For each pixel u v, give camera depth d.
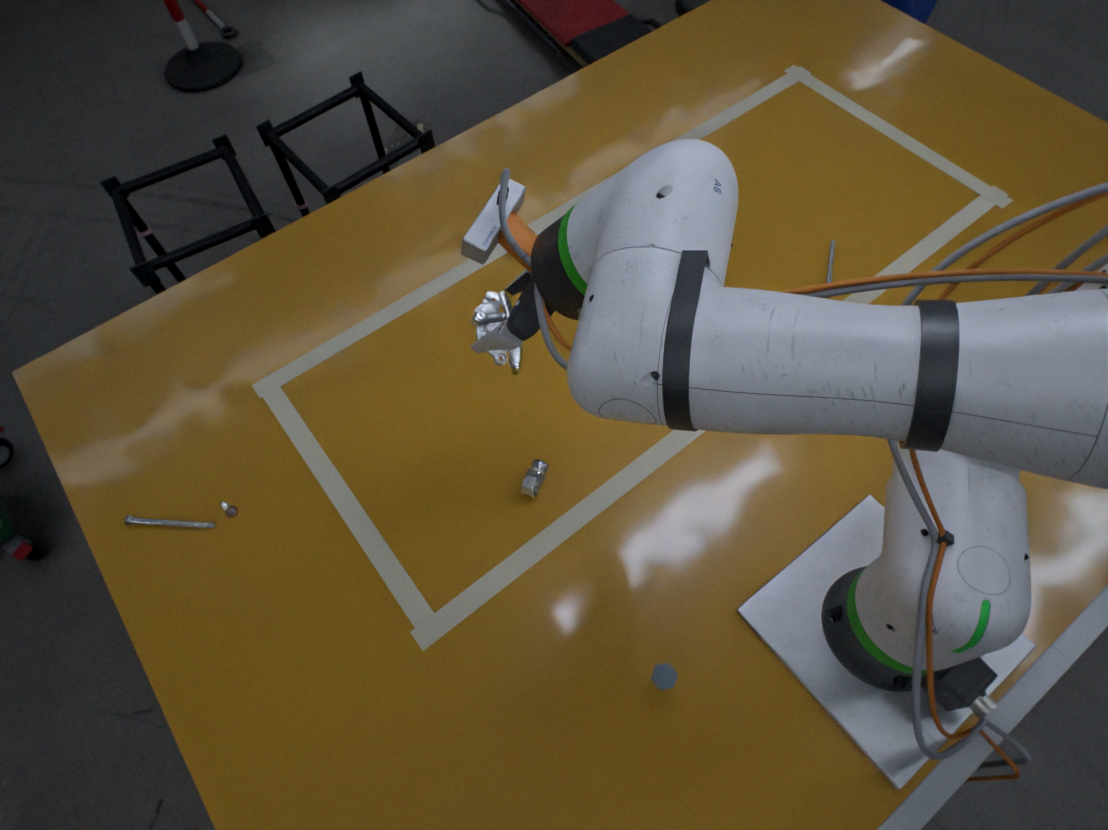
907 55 1.464
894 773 0.810
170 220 2.337
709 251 0.507
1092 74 2.491
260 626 0.937
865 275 1.183
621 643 0.905
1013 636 0.662
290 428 1.086
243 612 0.947
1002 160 1.302
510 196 0.670
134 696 1.591
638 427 1.060
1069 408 0.380
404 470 1.041
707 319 0.460
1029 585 0.685
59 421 1.111
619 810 0.813
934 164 1.304
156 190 2.412
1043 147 1.313
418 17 2.847
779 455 1.026
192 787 1.494
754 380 0.447
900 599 0.709
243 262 1.261
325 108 1.766
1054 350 0.384
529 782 0.831
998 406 0.398
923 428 0.422
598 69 1.487
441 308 1.189
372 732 0.866
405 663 0.905
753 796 0.814
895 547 0.734
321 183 1.619
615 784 0.826
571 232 0.597
